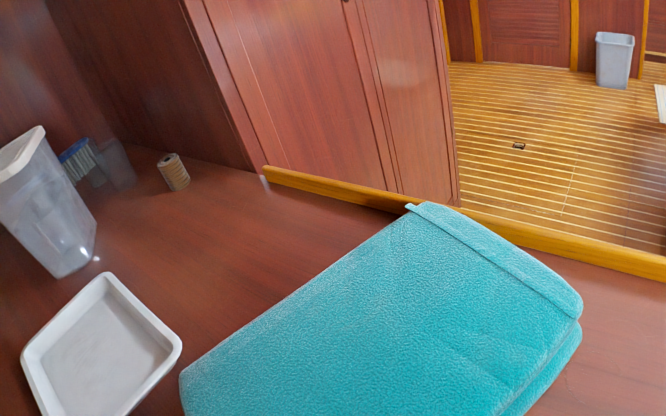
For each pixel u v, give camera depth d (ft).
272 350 1.101
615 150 5.537
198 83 2.093
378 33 3.047
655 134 5.563
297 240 1.798
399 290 1.158
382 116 3.350
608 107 6.446
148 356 1.459
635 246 4.170
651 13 6.680
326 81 2.703
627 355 1.013
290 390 0.992
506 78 8.113
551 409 0.977
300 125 2.594
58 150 3.108
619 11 6.366
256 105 2.236
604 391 0.960
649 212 4.469
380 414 0.890
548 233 1.343
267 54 2.230
